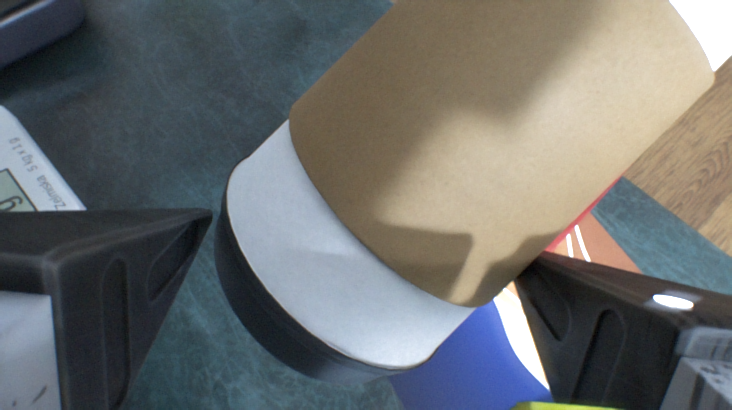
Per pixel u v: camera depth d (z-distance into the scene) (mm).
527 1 67
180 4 507
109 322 64
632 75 68
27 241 51
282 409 327
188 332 352
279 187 87
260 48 476
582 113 70
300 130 87
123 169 416
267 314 90
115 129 436
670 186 1304
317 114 85
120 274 66
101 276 59
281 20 493
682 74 69
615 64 67
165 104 447
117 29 492
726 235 1237
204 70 465
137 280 70
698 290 76
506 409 322
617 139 74
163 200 402
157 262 79
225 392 333
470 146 72
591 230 379
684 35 66
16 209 359
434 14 75
